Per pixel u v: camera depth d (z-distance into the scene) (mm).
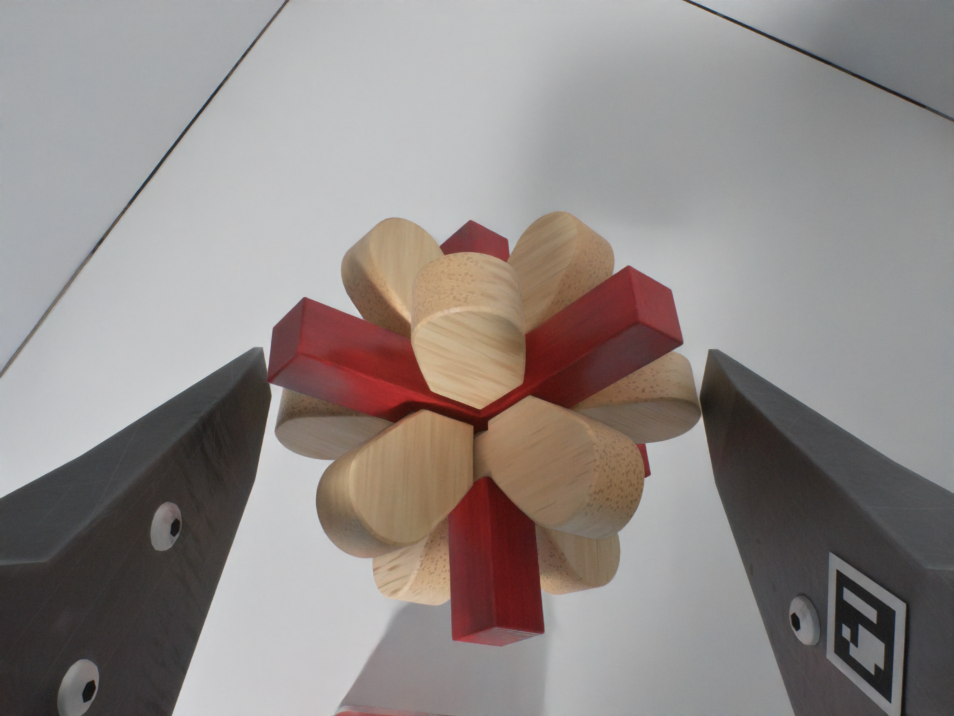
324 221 303
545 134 331
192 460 100
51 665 75
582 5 361
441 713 243
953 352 315
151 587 93
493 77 339
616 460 103
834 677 89
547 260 127
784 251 323
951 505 82
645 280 109
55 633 75
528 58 346
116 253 288
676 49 358
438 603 132
